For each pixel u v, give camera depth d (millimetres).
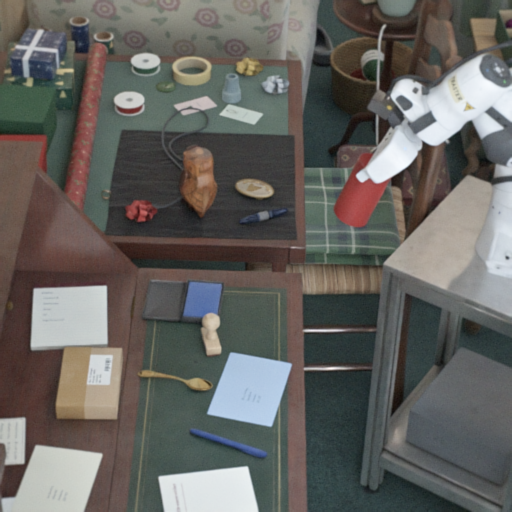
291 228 2957
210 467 2324
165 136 3217
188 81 3388
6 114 3085
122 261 2696
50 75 3274
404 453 3205
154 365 2514
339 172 3423
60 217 2632
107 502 2259
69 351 2490
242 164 3137
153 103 3327
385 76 4123
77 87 3374
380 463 3227
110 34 3541
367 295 3876
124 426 2393
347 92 4542
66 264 2702
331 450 3413
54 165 3117
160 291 2670
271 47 3690
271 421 2410
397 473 3211
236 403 2442
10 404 2427
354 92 4522
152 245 2911
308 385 3589
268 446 2365
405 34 3883
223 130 3245
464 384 3242
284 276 2721
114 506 2253
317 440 3438
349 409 3525
